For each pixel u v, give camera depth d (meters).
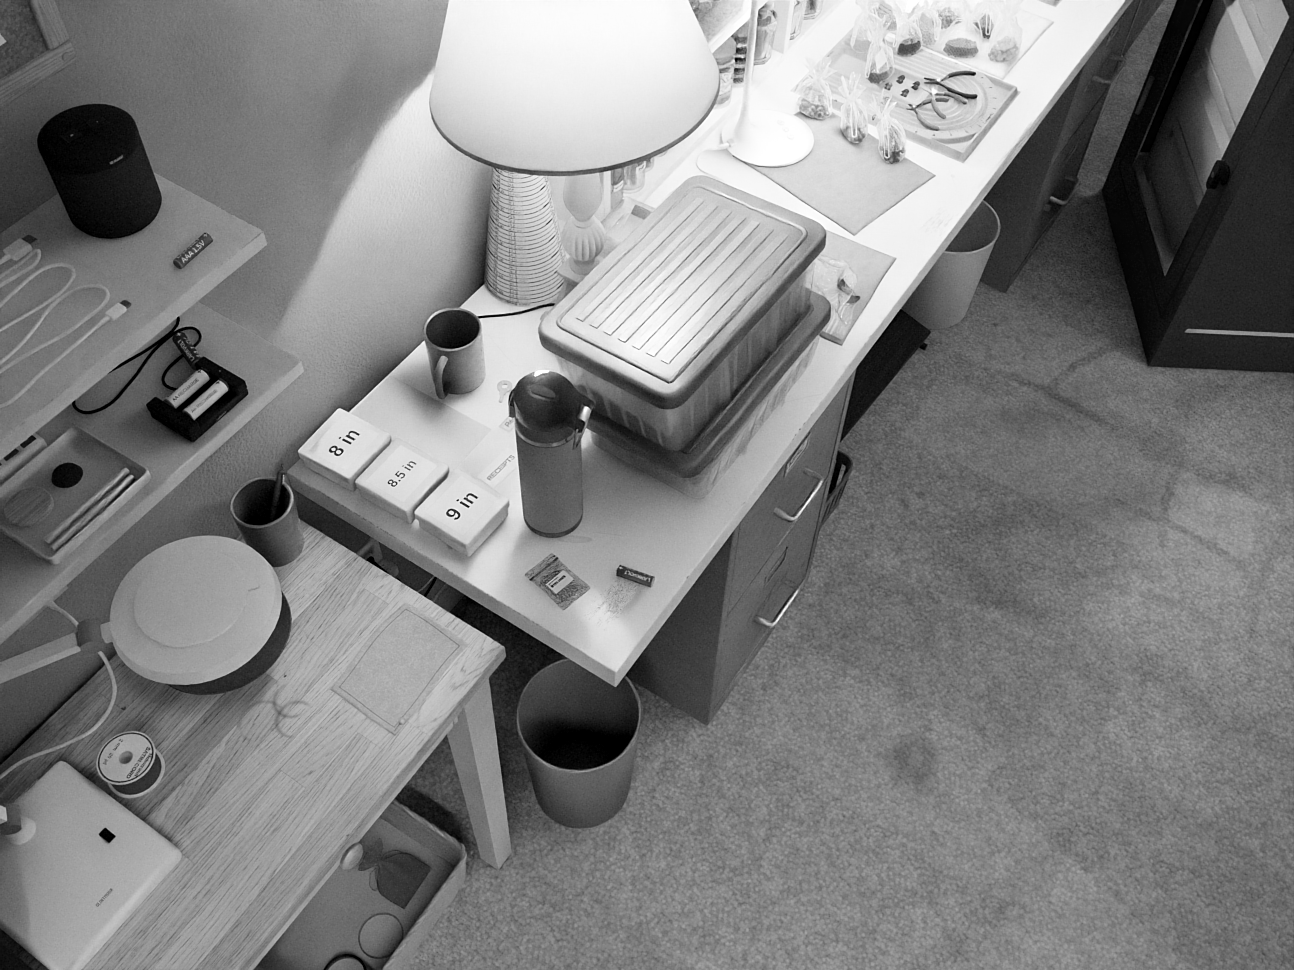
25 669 1.199
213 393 1.274
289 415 1.711
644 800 2.227
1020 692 2.372
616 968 2.055
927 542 2.571
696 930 2.094
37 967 1.363
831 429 2.057
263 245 1.199
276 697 1.561
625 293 1.595
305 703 1.557
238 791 1.487
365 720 1.545
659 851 2.173
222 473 1.643
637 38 1.399
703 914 2.110
